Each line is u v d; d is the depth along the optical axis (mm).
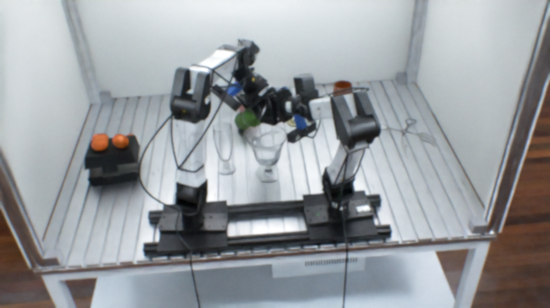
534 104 1328
